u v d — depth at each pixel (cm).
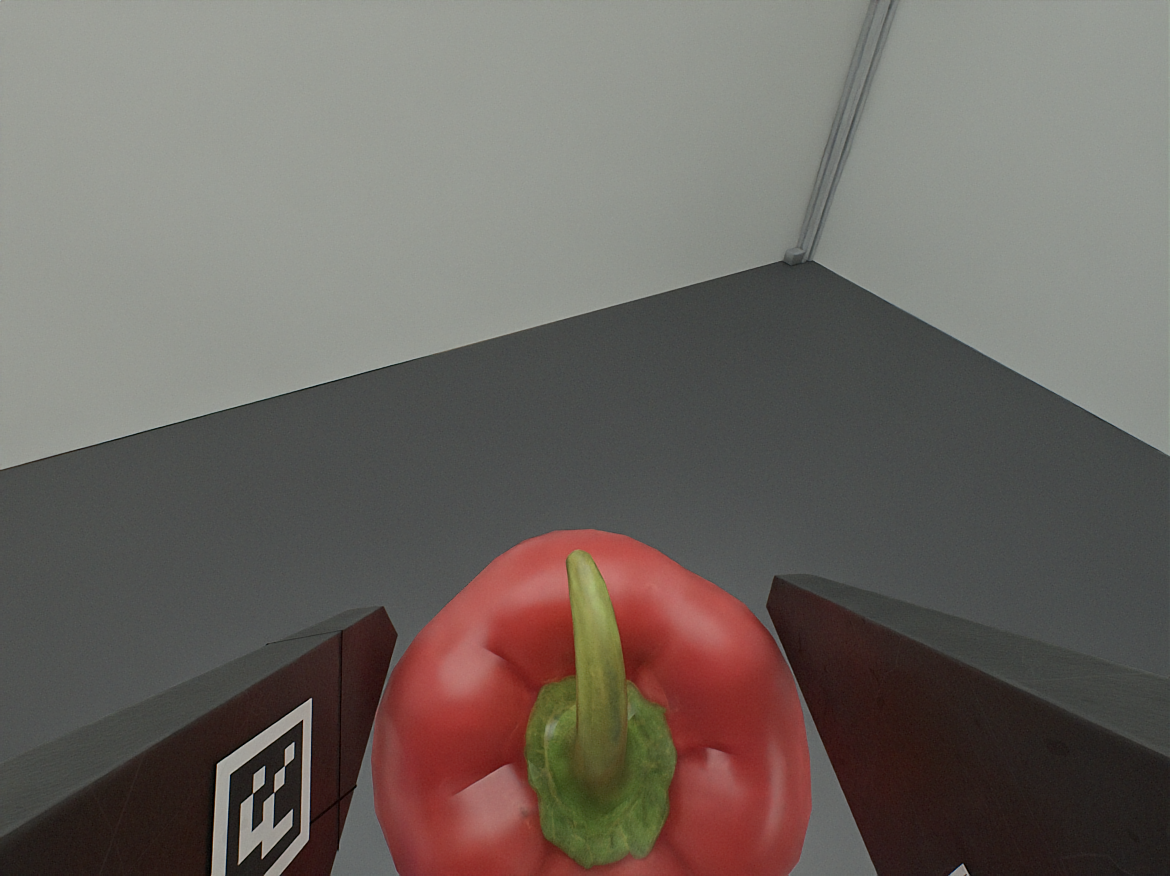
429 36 37.2
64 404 42.7
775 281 65.2
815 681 7.8
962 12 45.1
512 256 51.6
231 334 44.8
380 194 42.6
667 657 8.5
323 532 38.2
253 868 5.3
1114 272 41.2
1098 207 40.8
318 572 35.7
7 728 28.8
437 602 33.8
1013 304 48.6
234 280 42.1
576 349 55.1
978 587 33.6
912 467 41.5
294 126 37.2
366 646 8.3
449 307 52.3
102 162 34.1
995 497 39.0
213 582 35.3
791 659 8.7
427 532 38.0
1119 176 39.2
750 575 34.7
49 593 35.0
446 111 40.7
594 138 47.3
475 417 47.4
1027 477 40.4
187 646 32.1
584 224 52.7
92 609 34.1
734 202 59.3
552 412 47.6
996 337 50.9
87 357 41.2
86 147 33.3
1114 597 32.9
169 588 35.1
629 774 8.2
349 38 35.3
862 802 6.7
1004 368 50.7
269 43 33.8
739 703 8.3
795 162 59.4
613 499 39.8
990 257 49.1
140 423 46.4
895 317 58.2
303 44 34.5
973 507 38.4
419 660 8.6
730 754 8.4
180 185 36.6
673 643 8.5
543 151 46.1
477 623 8.6
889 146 54.8
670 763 8.5
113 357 42.0
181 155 35.6
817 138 58.5
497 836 7.7
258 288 43.3
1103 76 38.3
